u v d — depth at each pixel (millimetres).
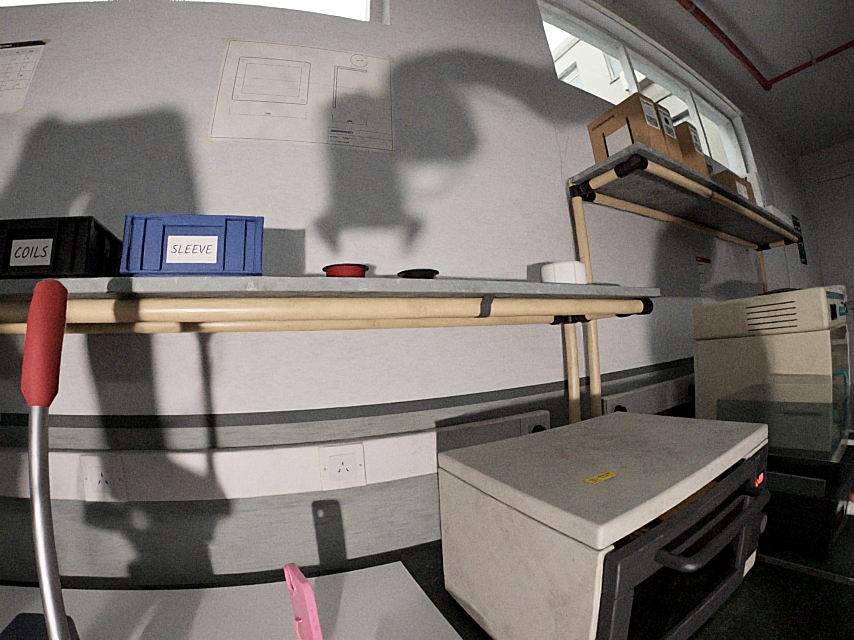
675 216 1176
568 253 1011
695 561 239
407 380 783
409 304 488
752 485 340
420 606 511
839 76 1526
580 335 996
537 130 1028
